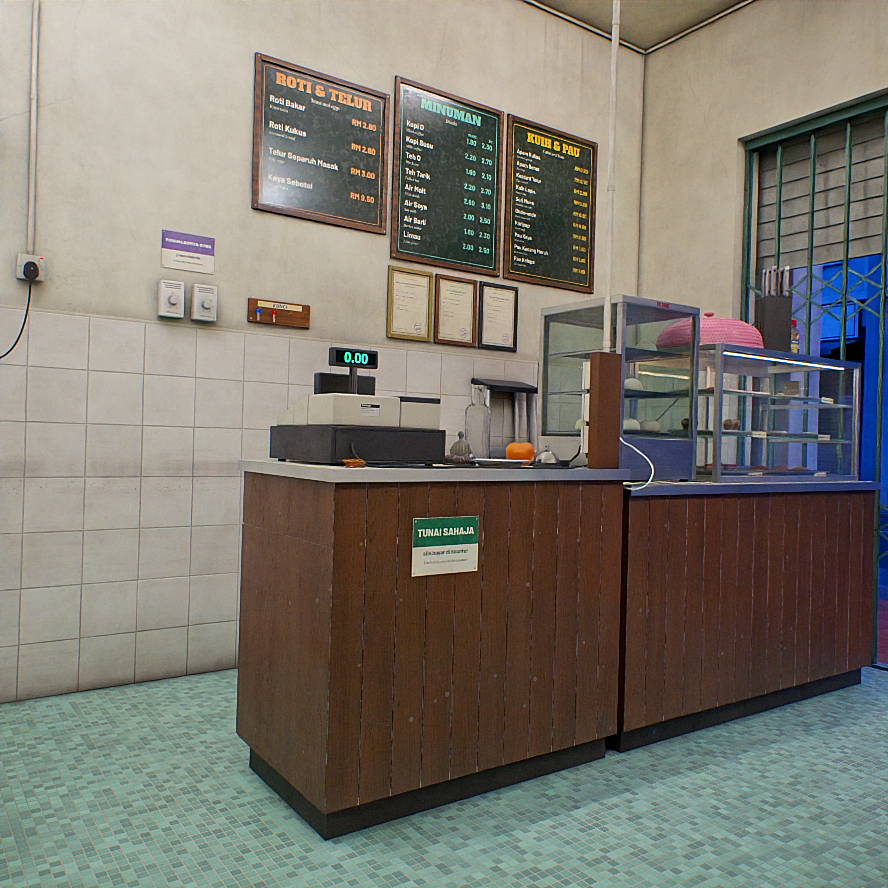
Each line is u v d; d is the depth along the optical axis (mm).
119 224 3018
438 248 3851
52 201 2886
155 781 2214
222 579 3259
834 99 3732
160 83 3098
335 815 1927
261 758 2248
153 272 3091
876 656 3610
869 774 2403
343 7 3549
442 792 2109
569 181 4344
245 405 3305
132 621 3058
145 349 3072
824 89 3774
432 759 2053
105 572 3000
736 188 4160
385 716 1969
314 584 1952
